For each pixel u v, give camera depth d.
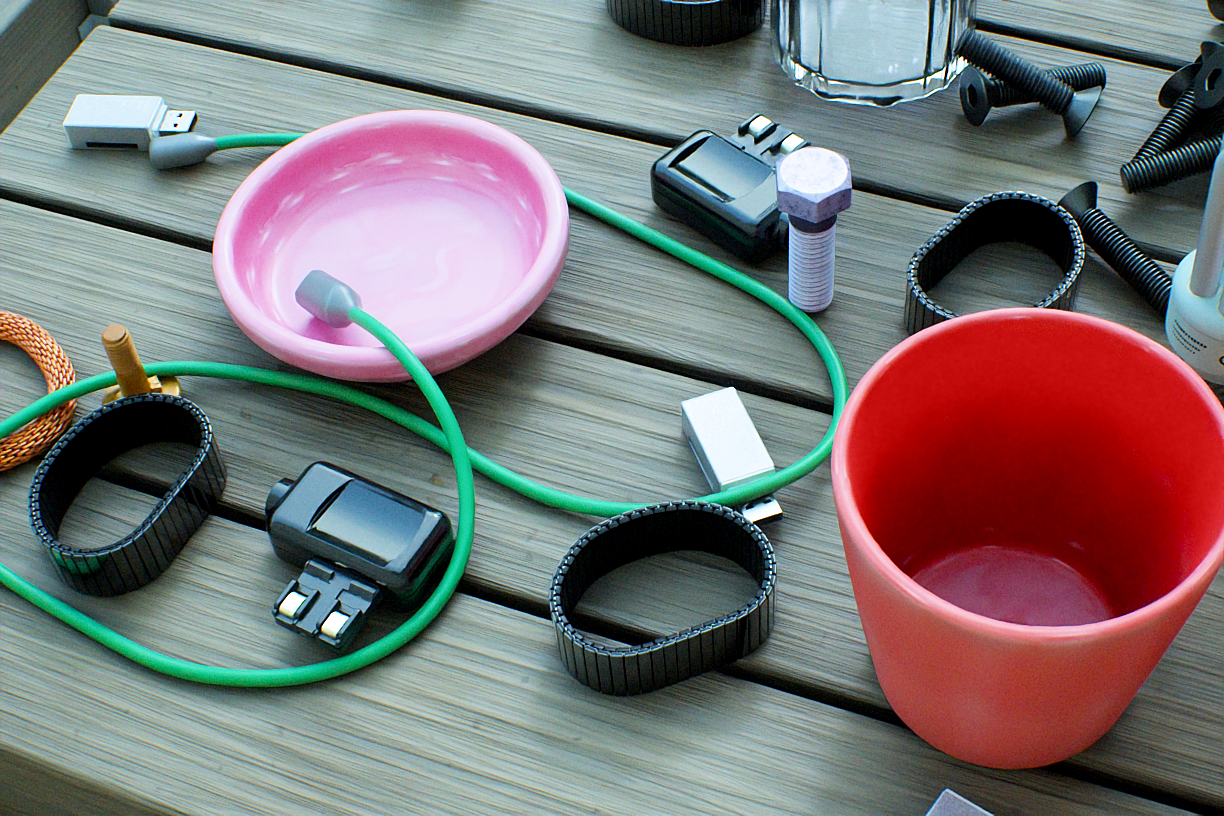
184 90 0.734
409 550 0.553
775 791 0.517
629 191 0.680
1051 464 0.533
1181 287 0.558
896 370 0.494
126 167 0.706
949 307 0.634
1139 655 0.454
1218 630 0.543
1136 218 0.657
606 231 0.667
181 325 0.649
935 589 0.549
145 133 0.703
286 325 0.631
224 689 0.549
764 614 0.538
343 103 0.722
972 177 0.675
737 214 0.640
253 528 0.589
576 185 0.684
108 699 0.549
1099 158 0.678
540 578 0.569
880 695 0.536
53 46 1.234
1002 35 0.728
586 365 0.626
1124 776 0.516
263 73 0.738
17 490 0.604
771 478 0.572
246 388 0.627
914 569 0.552
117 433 0.603
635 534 0.561
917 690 0.489
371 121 0.668
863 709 0.541
